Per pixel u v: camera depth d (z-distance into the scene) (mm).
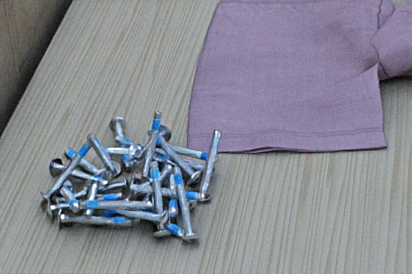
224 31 971
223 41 956
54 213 790
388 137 841
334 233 758
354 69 908
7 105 913
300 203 785
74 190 810
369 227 761
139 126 869
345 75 906
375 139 834
